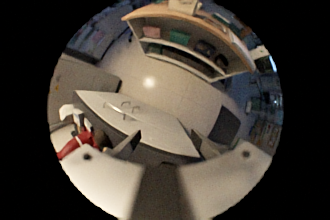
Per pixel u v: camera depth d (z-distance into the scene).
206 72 0.819
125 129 0.229
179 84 1.039
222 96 1.058
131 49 0.916
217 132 1.167
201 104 1.084
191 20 0.133
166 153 0.201
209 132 1.164
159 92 1.059
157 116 0.608
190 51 0.530
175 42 0.509
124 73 1.001
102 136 0.160
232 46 0.155
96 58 0.730
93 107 0.213
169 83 1.037
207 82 1.025
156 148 0.209
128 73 1.003
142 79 1.025
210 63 0.546
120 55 0.928
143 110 0.600
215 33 0.152
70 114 0.118
